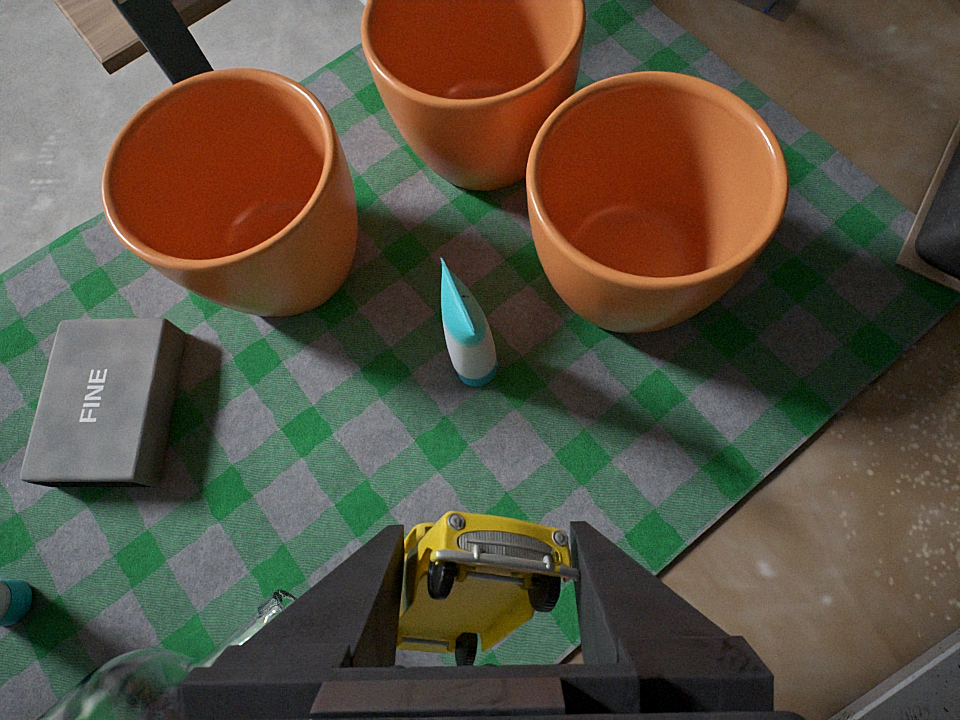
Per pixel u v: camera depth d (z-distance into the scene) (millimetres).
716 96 304
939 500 329
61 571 346
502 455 350
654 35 444
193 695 106
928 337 360
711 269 272
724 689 110
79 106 1442
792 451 340
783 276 375
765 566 325
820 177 395
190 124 345
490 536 172
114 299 402
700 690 111
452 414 360
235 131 362
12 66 1500
